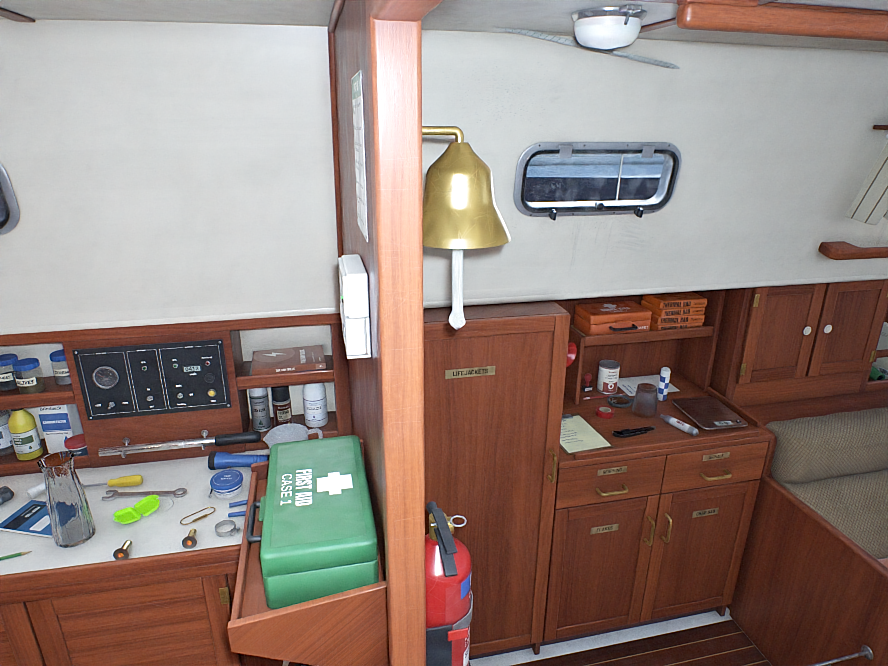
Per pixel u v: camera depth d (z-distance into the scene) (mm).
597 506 1839
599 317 2030
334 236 1453
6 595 1147
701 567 2053
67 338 1432
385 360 585
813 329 2108
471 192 765
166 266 1399
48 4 951
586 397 2137
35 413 1649
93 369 1468
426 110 1344
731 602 2182
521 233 1561
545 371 1636
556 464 1747
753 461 1926
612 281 1707
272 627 789
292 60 1231
